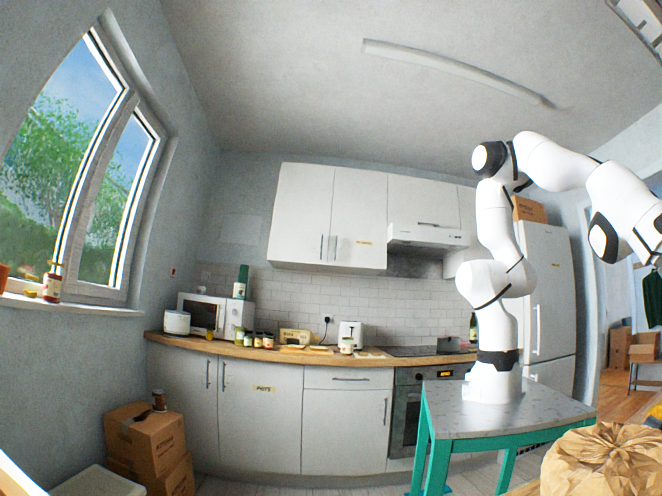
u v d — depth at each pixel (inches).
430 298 81.63
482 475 45.73
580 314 66.93
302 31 42.32
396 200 74.52
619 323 126.37
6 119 9.38
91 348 28.34
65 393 19.78
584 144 61.43
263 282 75.90
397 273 82.26
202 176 73.06
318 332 74.44
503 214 25.26
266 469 43.05
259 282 75.73
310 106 65.52
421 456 27.95
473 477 45.72
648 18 4.20
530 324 57.01
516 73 45.39
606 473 3.17
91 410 24.53
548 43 34.53
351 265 67.92
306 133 77.42
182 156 58.52
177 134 54.78
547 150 17.62
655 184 65.81
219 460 41.85
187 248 68.25
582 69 36.78
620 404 56.95
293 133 77.44
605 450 4.31
